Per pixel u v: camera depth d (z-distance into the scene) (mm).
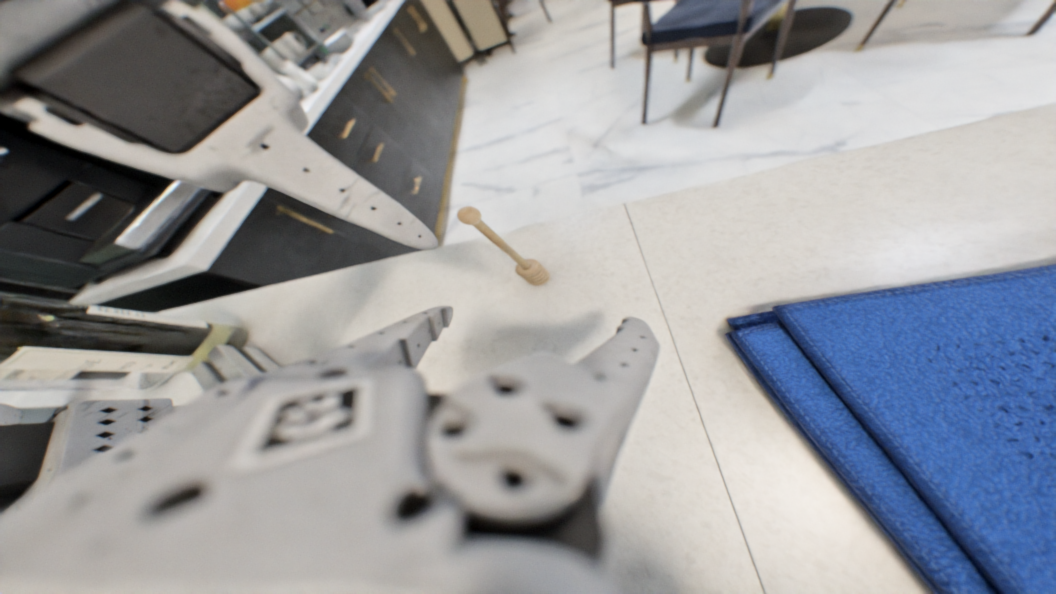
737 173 1172
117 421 110
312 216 959
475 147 2161
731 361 151
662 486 136
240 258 745
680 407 150
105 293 801
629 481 142
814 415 118
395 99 1603
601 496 54
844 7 1426
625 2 1587
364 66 1430
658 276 191
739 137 1262
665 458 141
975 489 92
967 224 143
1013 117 159
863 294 128
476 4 2537
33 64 52
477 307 238
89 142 59
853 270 151
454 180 2027
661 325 174
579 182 1512
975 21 1113
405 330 86
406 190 1468
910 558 96
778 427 131
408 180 1507
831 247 161
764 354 135
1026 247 131
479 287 249
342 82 1224
